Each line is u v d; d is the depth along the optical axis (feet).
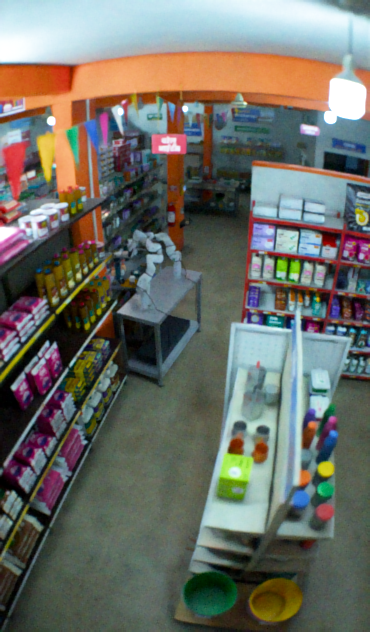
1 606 5.071
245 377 7.825
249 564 5.762
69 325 9.619
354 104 2.819
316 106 15.762
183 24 4.139
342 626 5.247
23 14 2.480
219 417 11.795
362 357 12.634
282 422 6.107
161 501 9.071
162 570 7.218
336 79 2.783
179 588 6.770
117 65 7.265
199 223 27.793
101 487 9.357
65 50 5.222
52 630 5.220
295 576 6.484
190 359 14.320
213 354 14.582
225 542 5.549
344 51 4.651
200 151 36.920
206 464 10.191
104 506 8.814
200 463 10.223
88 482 9.464
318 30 3.645
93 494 9.125
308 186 10.690
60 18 3.040
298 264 11.032
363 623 5.148
